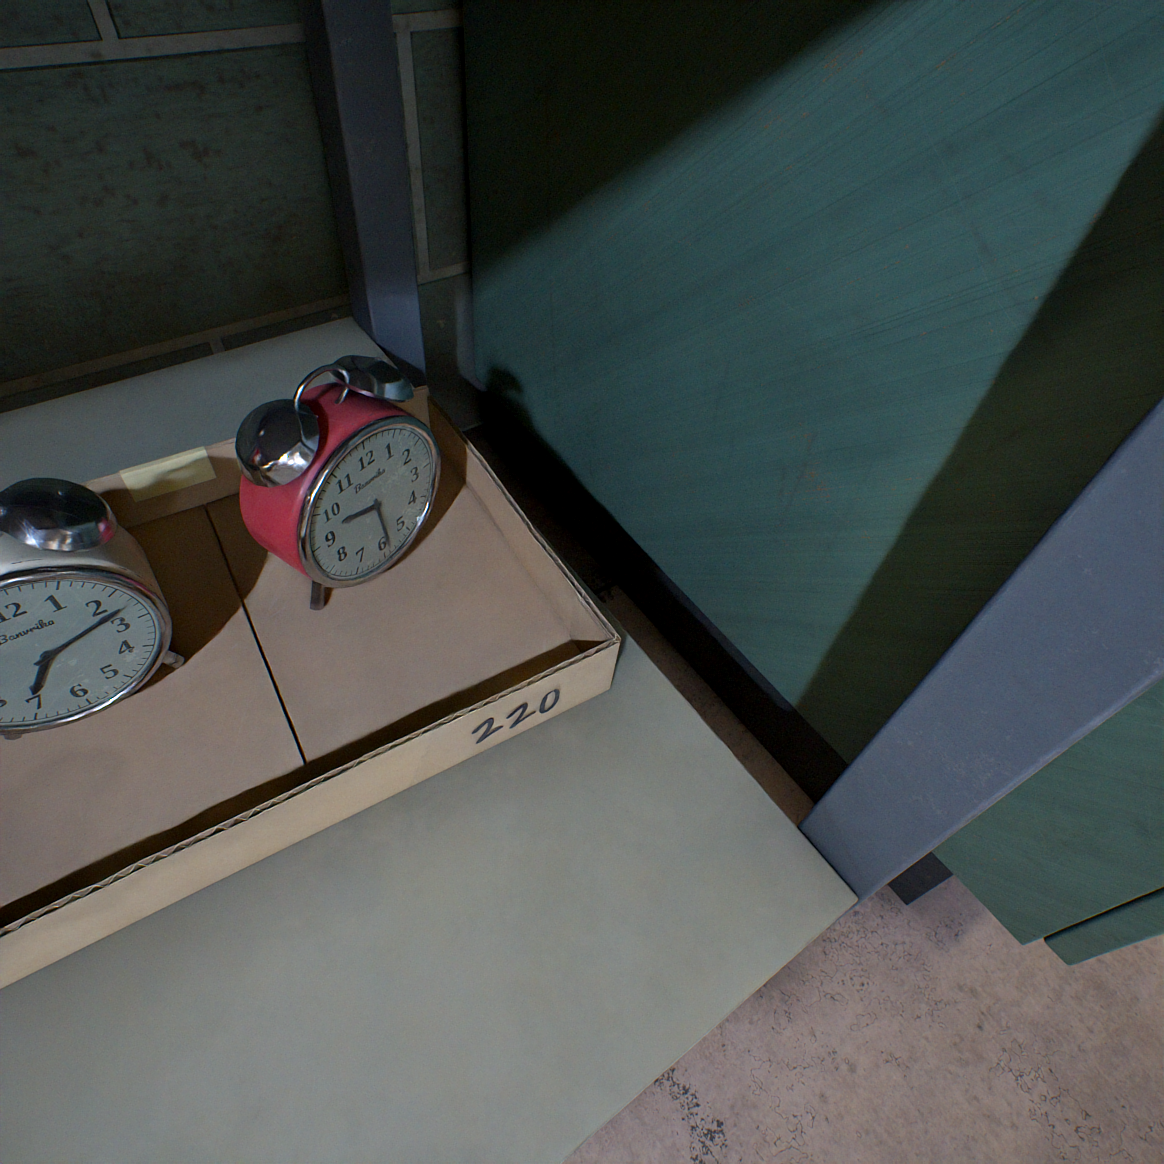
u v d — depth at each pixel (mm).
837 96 330
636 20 407
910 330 349
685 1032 302
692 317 471
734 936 327
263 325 637
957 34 281
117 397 531
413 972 309
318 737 365
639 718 394
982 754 246
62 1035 286
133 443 501
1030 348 307
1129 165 255
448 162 633
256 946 311
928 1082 485
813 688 526
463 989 306
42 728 331
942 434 357
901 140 315
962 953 538
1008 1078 490
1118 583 186
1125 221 262
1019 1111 479
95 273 533
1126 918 388
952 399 345
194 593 415
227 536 444
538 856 344
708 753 384
